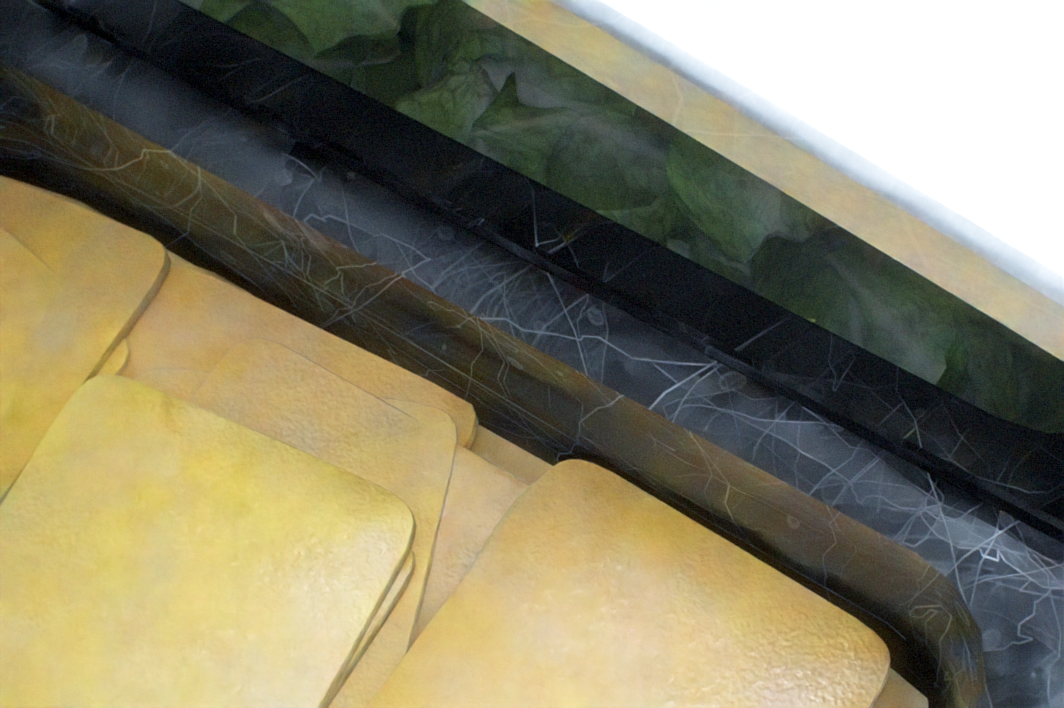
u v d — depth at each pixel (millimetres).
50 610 433
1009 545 396
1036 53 344
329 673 424
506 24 358
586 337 421
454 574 444
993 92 341
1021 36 345
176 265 488
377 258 434
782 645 422
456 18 506
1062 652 386
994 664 388
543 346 423
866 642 422
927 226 335
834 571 424
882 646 421
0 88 480
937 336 457
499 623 427
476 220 435
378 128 446
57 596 434
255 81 453
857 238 476
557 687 420
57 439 451
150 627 430
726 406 412
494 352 439
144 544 439
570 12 342
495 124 485
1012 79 342
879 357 418
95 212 501
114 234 482
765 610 425
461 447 455
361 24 497
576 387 429
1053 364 450
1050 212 334
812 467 405
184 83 454
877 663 419
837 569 422
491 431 469
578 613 427
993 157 337
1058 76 343
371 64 531
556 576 431
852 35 342
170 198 467
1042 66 344
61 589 435
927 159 335
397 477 452
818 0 344
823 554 421
